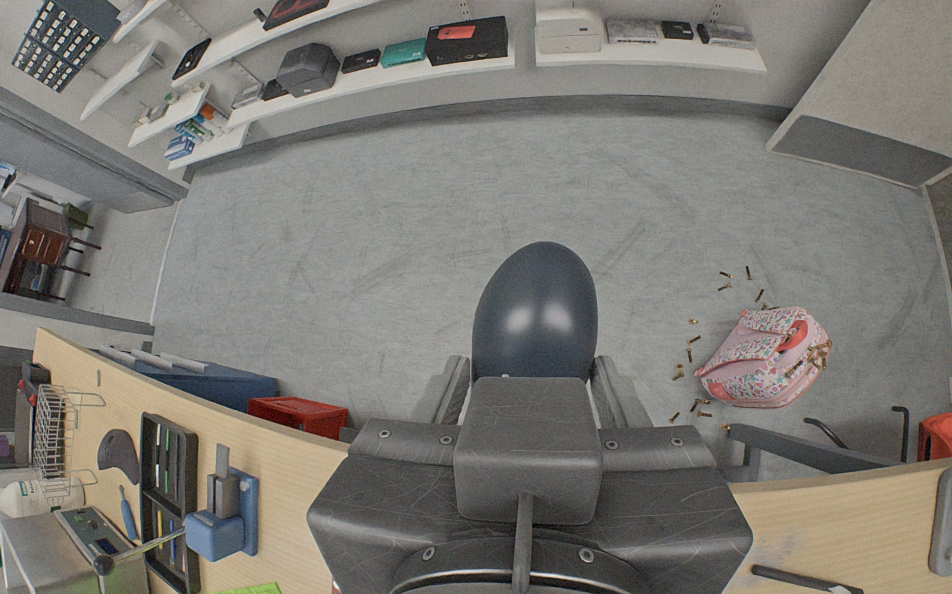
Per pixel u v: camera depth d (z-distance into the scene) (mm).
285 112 1542
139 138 1383
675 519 62
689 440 87
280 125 1649
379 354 1359
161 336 1804
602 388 150
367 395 1334
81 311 1405
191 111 1232
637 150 1255
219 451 376
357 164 1618
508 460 65
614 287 1172
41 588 226
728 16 759
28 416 530
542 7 834
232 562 374
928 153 631
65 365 643
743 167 1112
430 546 64
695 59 810
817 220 976
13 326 990
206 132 1553
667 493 70
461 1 922
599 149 1300
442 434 106
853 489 202
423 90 1381
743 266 1046
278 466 387
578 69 1161
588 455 62
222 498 350
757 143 1110
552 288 158
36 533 313
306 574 344
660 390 1049
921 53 395
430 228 1423
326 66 1119
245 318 1607
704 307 1063
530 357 157
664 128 1241
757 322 786
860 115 692
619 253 1193
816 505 214
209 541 310
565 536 61
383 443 103
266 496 383
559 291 157
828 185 979
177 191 1956
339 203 1591
